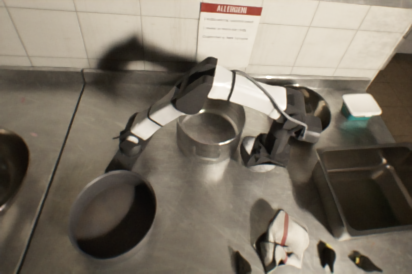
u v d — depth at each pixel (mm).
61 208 758
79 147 887
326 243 778
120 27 954
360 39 1111
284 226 749
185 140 862
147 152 911
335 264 761
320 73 1224
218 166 914
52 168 829
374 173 981
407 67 3015
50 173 818
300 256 729
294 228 745
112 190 809
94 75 1053
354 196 909
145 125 766
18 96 987
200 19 961
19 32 924
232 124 1034
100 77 1063
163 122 750
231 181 884
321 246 788
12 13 876
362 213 872
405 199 928
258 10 961
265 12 976
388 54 1188
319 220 838
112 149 900
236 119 1007
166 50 1044
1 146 801
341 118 1143
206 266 714
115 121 975
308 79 1199
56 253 687
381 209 891
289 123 675
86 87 1060
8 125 904
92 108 998
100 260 652
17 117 929
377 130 1126
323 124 1041
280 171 934
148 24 958
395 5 649
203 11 940
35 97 994
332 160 928
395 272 770
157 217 778
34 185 788
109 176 777
